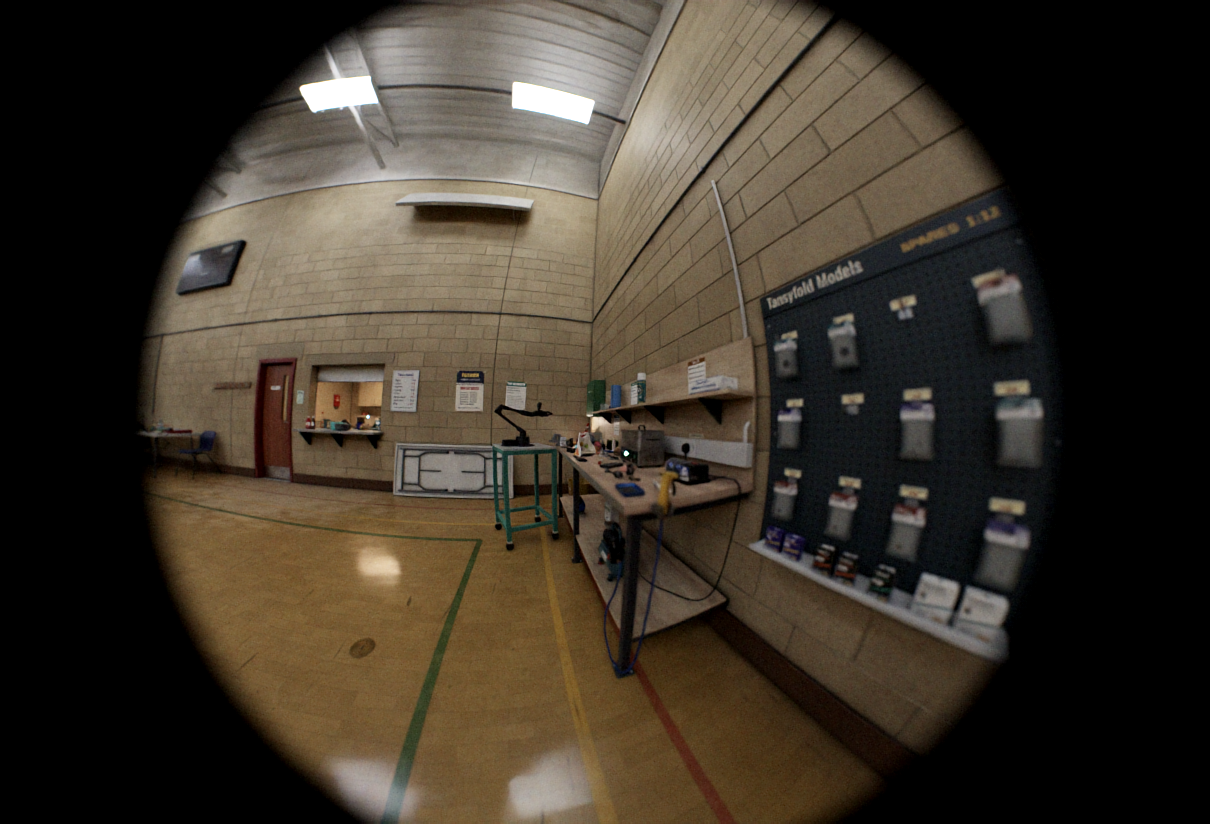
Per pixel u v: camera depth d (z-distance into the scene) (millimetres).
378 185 2147
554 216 3338
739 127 625
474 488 2835
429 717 350
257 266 1375
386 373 2528
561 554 1688
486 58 1200
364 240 2214
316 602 577
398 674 458
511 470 3048
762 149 569
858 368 446
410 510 2075
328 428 2334
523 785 225
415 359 2684
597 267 3423
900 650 213
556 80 1766
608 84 1862
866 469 421
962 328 185
